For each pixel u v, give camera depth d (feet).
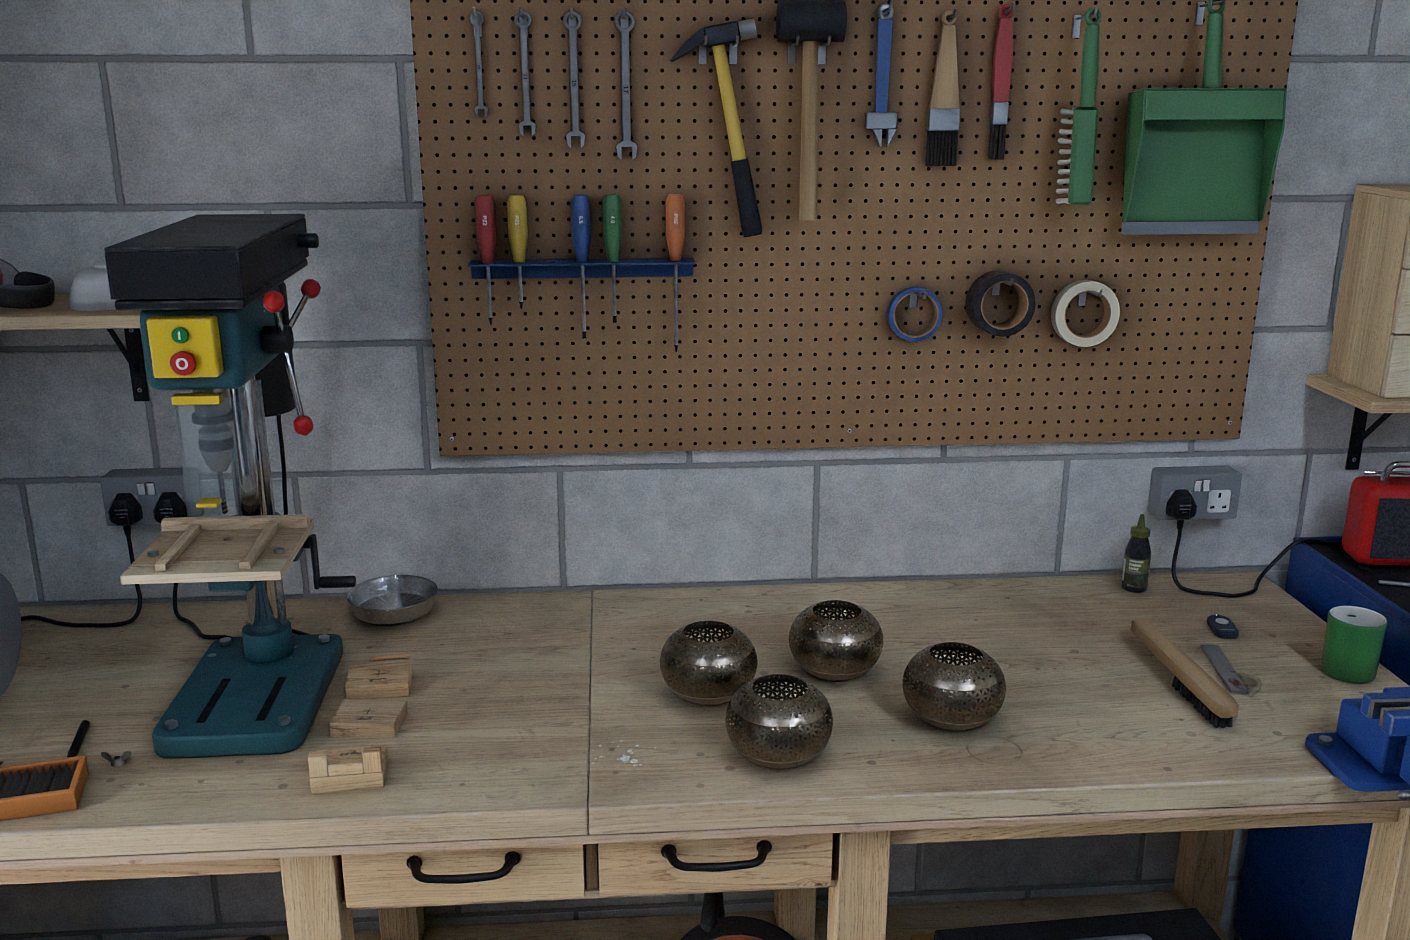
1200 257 6.962
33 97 6.342
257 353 5.498
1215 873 7.920
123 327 6.073
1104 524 7.495
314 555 6.160
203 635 6.709
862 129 6.616
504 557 7.272
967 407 7.123
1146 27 6.568
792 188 6.681
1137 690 6.156
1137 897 8.127
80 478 6.946
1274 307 7.167
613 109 6.491
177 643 6.663
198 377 5.259
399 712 5.799
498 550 7.256
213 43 6.329
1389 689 5.290
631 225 6.676
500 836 5.183
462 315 6.752
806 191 6.494
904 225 6.785
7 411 6.805
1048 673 6.329
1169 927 6.835
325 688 6.099
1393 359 6.678
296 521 5.807
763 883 5.595
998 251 6.866
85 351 6.740
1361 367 6.932
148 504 6.864
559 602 7.174
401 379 6.914
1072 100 6.652
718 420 7.036
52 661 6.461
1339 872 7.112
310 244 6.009
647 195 6.635
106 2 6.236
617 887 5.545
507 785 5.341
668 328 6.857
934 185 6.732
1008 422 7.168
